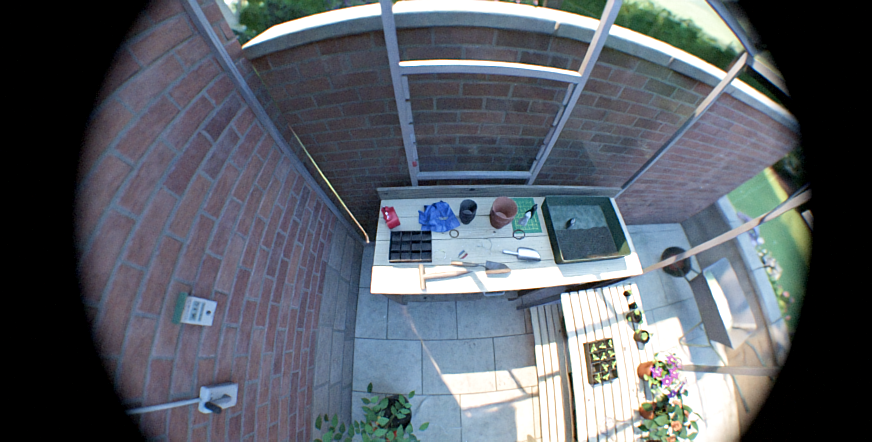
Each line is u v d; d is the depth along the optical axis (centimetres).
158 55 26.7
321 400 100.3
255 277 70.1
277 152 84.2
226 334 52.2
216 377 44.0
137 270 27.9
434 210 116.9
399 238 112.3
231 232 60.1
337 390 121.1
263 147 74.9
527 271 103.5
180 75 34.6
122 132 23.2
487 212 120.1
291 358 83.8
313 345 104.6
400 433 83.6
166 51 28.4
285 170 90.9
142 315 27.4
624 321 96.1
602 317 97.3
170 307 35.2
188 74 36.9
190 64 36.5
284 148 86.3
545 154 97.0
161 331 31.3
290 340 86.0
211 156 50.5
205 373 40.7
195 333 41.2
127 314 23.8
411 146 87.7
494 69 61.1
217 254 53.6
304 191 108.0
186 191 42.6
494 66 60.1
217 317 50.1
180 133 38.6
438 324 170.2
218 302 51.6
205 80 42.9
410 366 153.6
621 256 96.8
